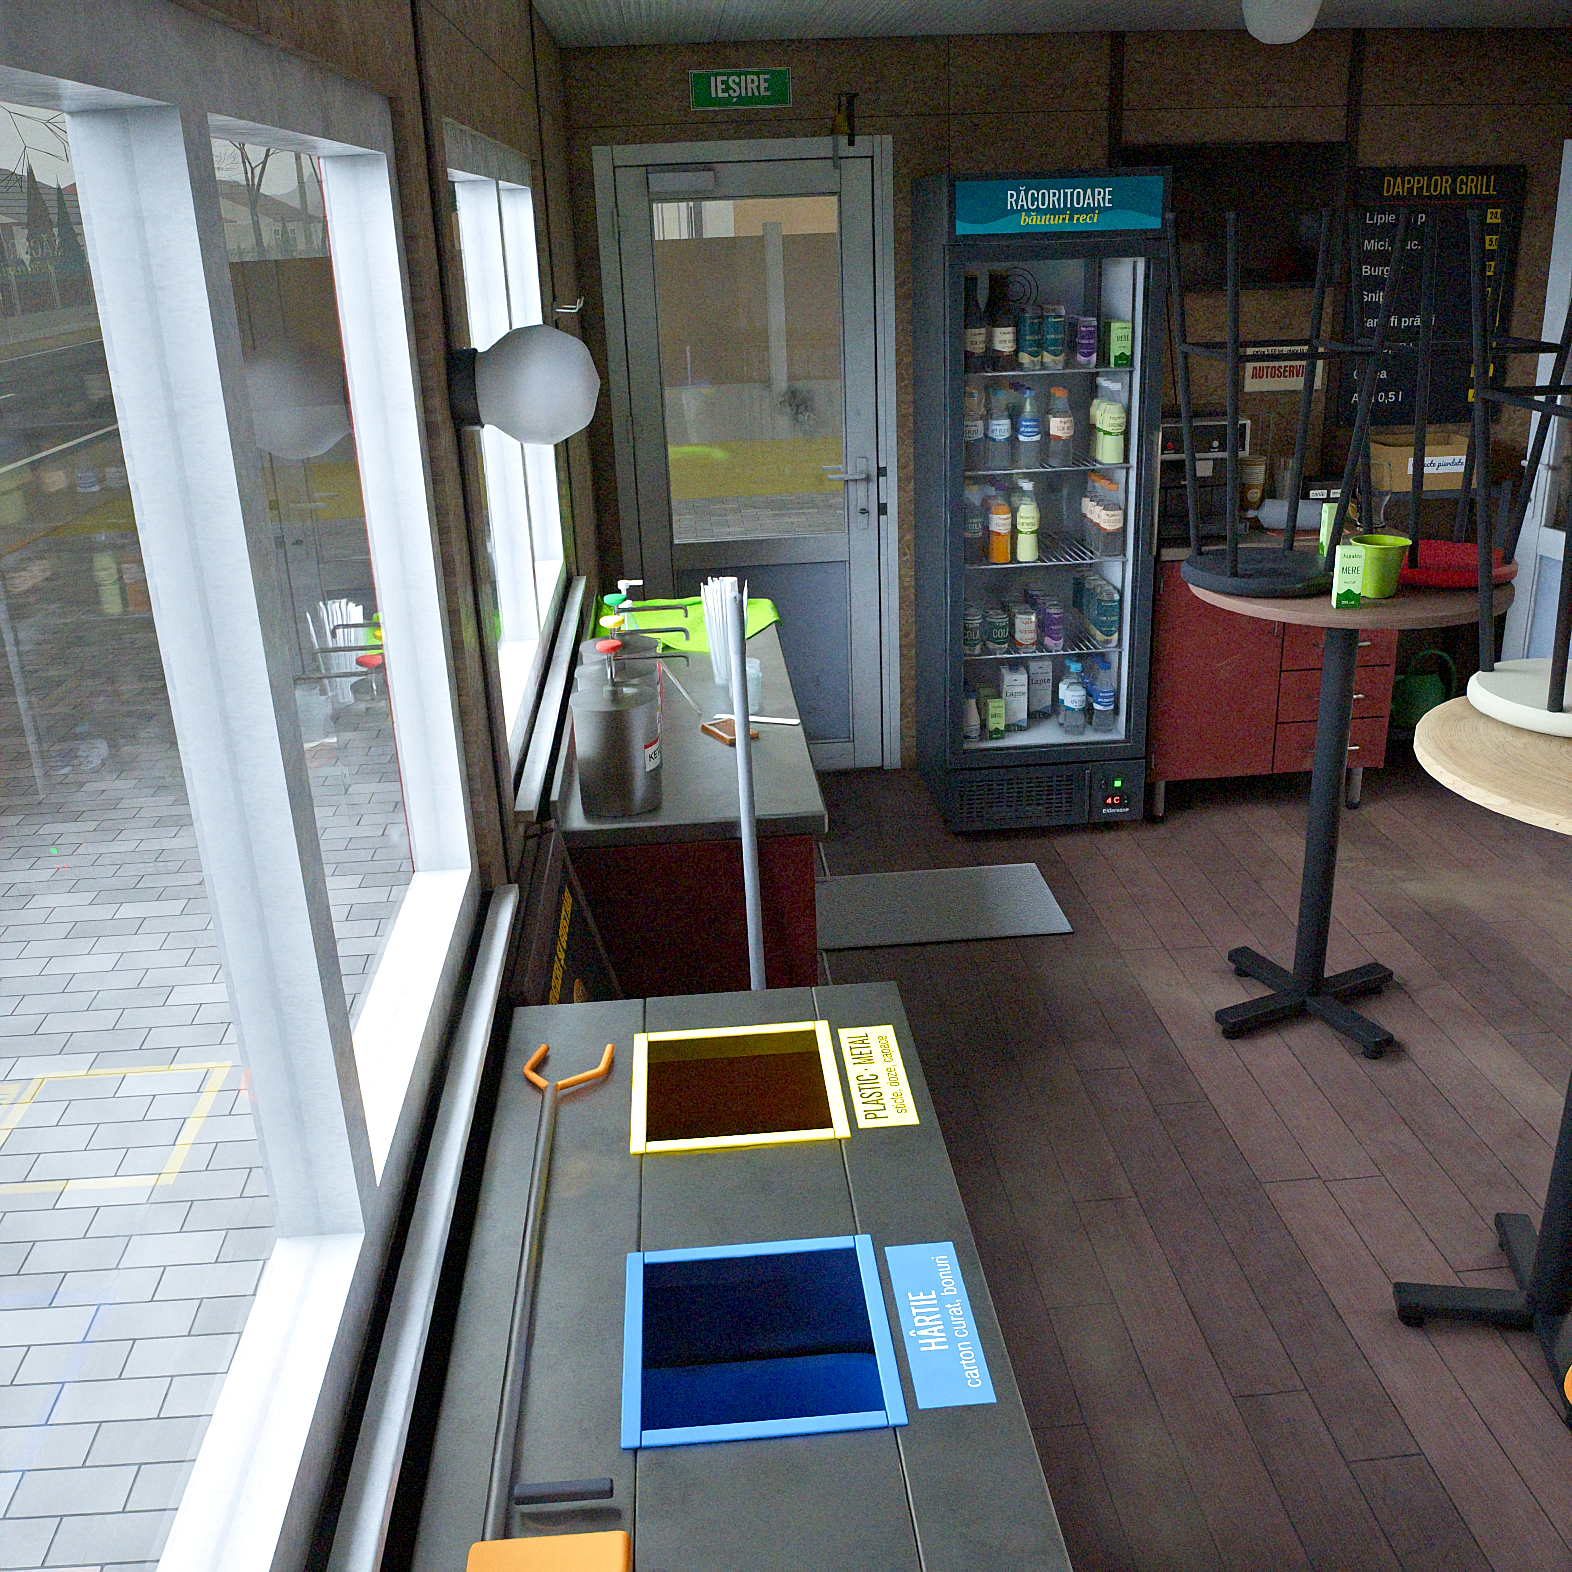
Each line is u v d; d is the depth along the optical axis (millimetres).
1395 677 4968
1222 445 4250
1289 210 4497
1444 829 4476
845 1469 1106
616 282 4501
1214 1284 2637
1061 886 4211
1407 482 4639
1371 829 4498
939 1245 1345
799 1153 1488
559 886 2251
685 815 2419
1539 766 2068
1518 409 4849
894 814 4758
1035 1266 2705
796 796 2479
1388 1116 3095
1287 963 3735
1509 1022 3422
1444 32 4410
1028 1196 2899
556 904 2190
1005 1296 2633
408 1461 1213
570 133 4340
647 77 4300
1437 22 4269
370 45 1423
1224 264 4541
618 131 4348
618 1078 1631
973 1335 1235
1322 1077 3244
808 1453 1122
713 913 2462
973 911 4067
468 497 1883
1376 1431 2297
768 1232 1373
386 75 1500
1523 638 4742
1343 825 4535
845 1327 1484
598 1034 1721
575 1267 1336
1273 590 2962
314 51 1186
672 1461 1120
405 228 1639
